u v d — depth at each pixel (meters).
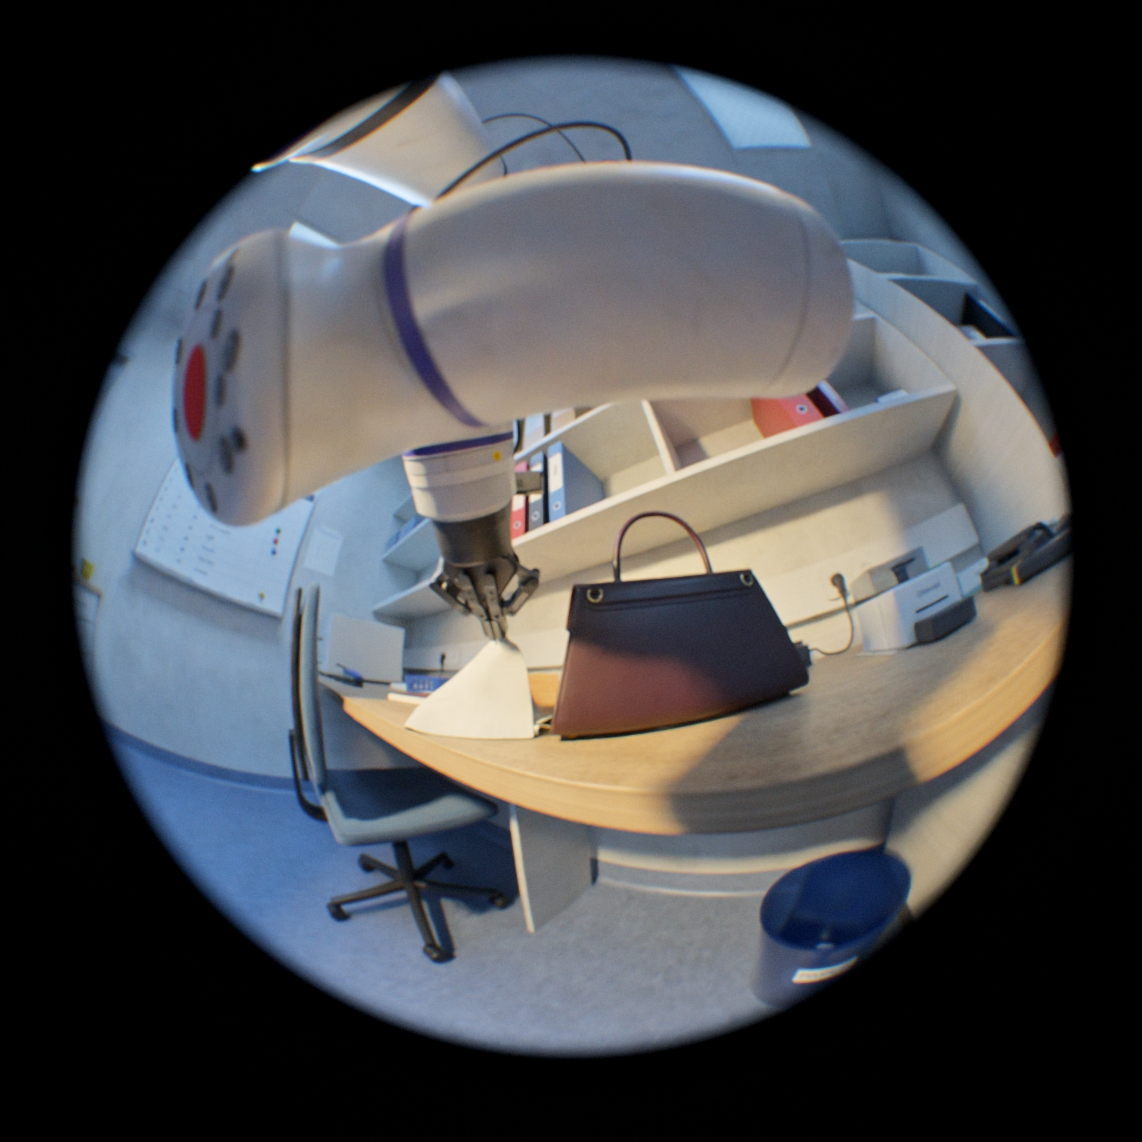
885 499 0.477
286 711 0.837
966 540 0.236
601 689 0.243
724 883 0.361
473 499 0.205
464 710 0.275
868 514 0.511
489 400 0.076
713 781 0.098
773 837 0.374
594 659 0.260
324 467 0.062
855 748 0.066
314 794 0.725
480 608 0.299
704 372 0.068
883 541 0.440
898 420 0.317
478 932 0.252
